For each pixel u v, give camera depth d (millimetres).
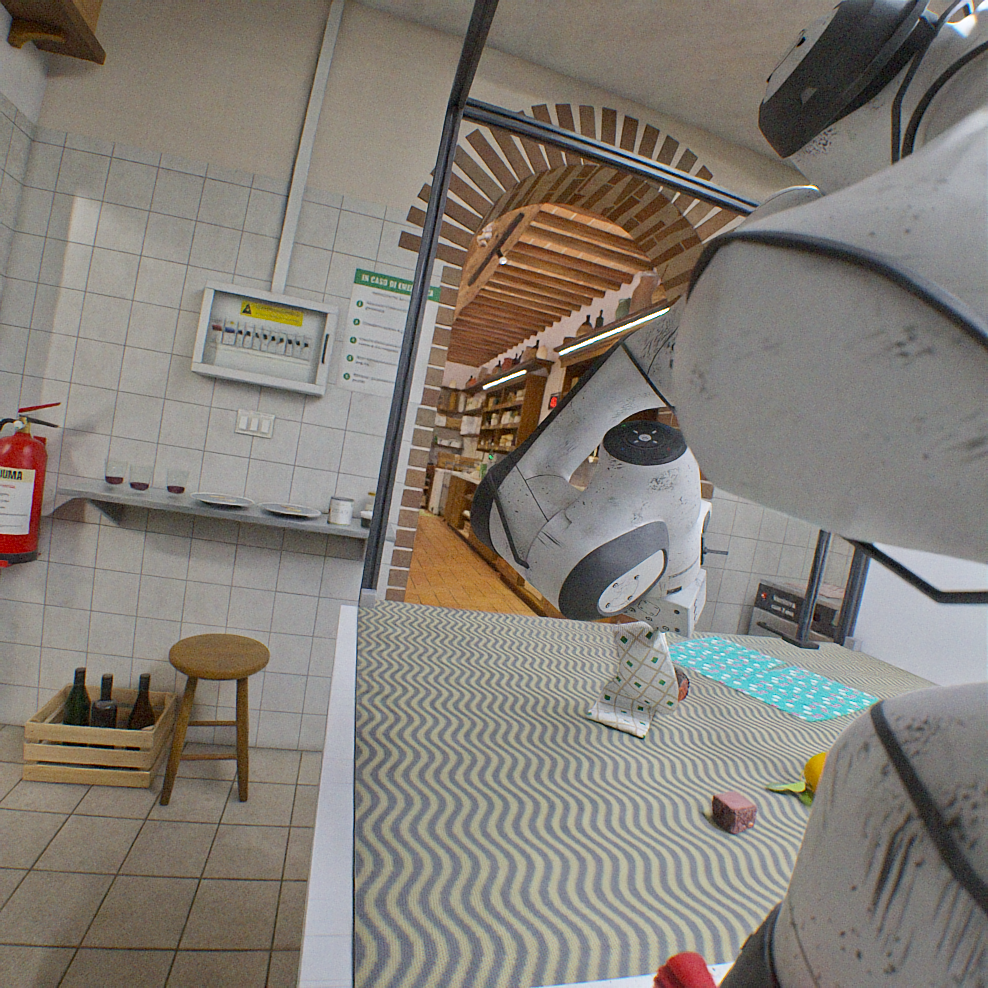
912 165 133
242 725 1518
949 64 214
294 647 1812
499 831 408
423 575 4923
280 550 1772
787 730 690
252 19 1581
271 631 1789
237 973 997
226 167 1613
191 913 1112
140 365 1612
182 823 1379
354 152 1703
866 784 130
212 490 1702
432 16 1665
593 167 1919
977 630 962
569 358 5092
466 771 486
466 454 10624
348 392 1776
